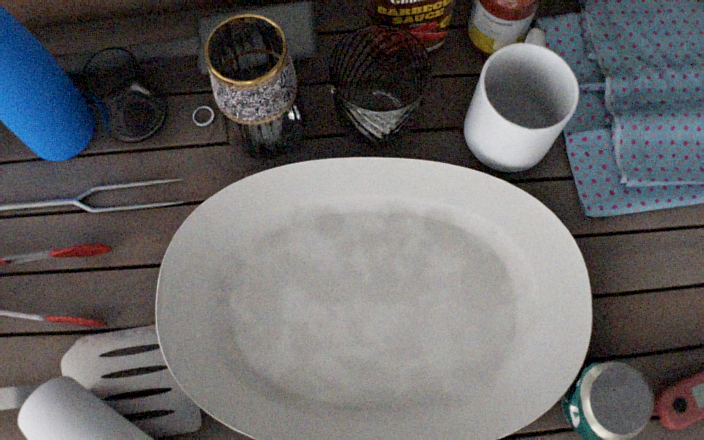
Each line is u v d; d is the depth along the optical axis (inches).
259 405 21.05
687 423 21.05
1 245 23.23
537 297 22.40
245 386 21.35
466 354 22.15
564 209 23.93
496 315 22.56
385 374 21.92
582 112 25.00
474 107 22.40
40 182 23.99
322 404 21.56
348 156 24.43
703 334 22.58
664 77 25.04
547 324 21.99
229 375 21.41
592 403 19.46
